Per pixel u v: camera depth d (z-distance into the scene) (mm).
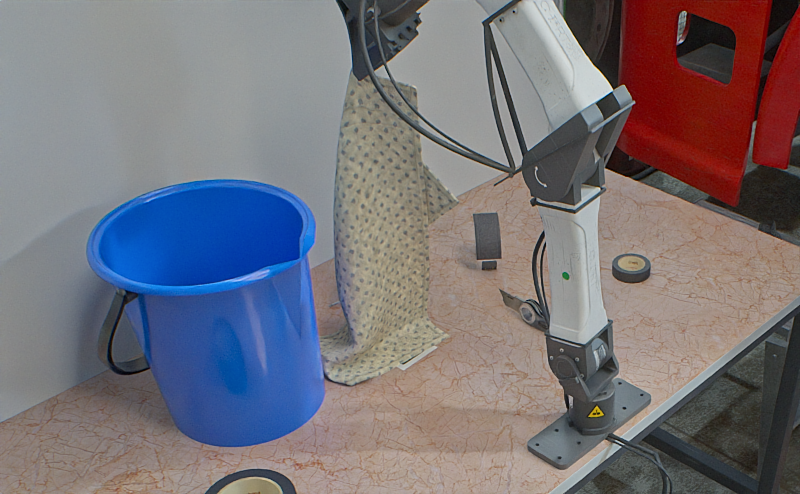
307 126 1493
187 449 1307
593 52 3393
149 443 1314
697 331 1526
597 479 2398
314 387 1338
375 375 1423
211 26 1301
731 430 2540
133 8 1213
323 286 1596
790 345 1790
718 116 2451
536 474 1285
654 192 1849
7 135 1170
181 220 1299
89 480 1260
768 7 2204
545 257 1674
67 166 1243
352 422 1353
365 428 1344
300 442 1321
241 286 1124
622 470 2423
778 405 1890
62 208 1263
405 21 1127
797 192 3484
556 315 1231
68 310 1336
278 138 1464
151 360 1234
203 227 1319
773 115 2323
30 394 1352
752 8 2229
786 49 2210
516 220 1763
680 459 2172
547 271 1642
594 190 1132
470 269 1642
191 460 1291
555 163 1066
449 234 1723
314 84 1467
